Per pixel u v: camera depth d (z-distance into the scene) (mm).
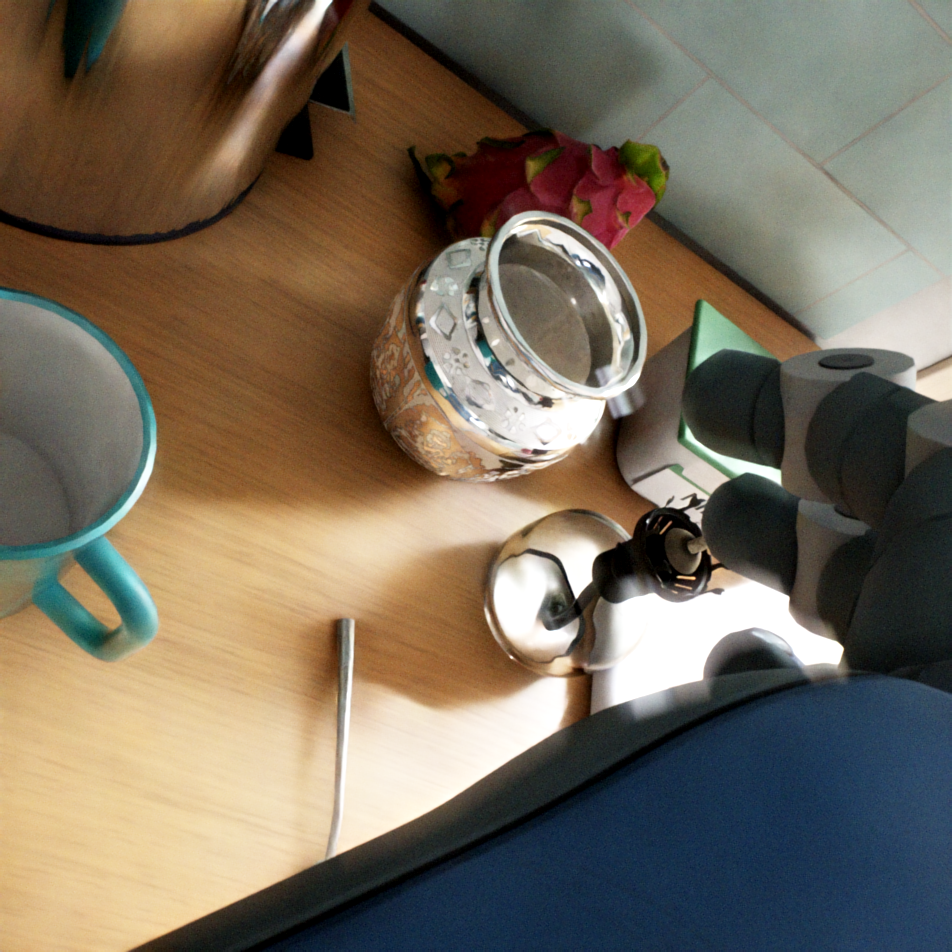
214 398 402
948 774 61
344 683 380
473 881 54
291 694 377
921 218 613
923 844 56
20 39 294
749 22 521
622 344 409
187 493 380
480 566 455
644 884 53
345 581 409
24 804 310
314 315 448
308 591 397
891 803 58
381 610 414
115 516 262
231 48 309
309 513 410
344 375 446
